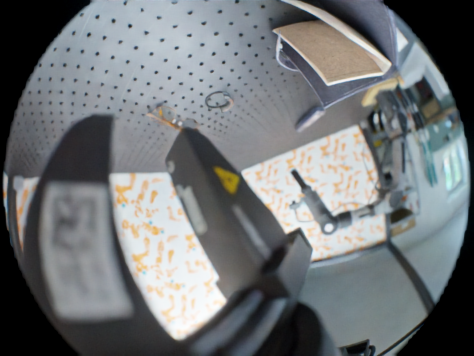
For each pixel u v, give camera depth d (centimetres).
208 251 5.3
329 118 46.8
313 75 12.2
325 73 8.7
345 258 67.4
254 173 106.4
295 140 68.0
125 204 39.1
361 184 64.9
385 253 98.0
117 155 28.9
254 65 17.9
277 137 57.2
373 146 55.4
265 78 21.7
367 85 7.9
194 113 27.2
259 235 5.0
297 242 5.5
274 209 99.3
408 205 80.7
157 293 35.2
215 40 11.6
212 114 29.8
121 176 40.2
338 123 54.4
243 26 9.9
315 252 82.6
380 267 91.9
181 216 58.8
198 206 5.4
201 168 5.1
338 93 10.8
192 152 5.4
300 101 32.0
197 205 5.4
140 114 20.4
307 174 85.1
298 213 89.7
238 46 13.4
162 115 22.5
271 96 28.1
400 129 19.7
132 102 16.6
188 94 21.0
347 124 57.9
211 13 7.1
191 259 54.5
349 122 55.1
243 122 37.7
